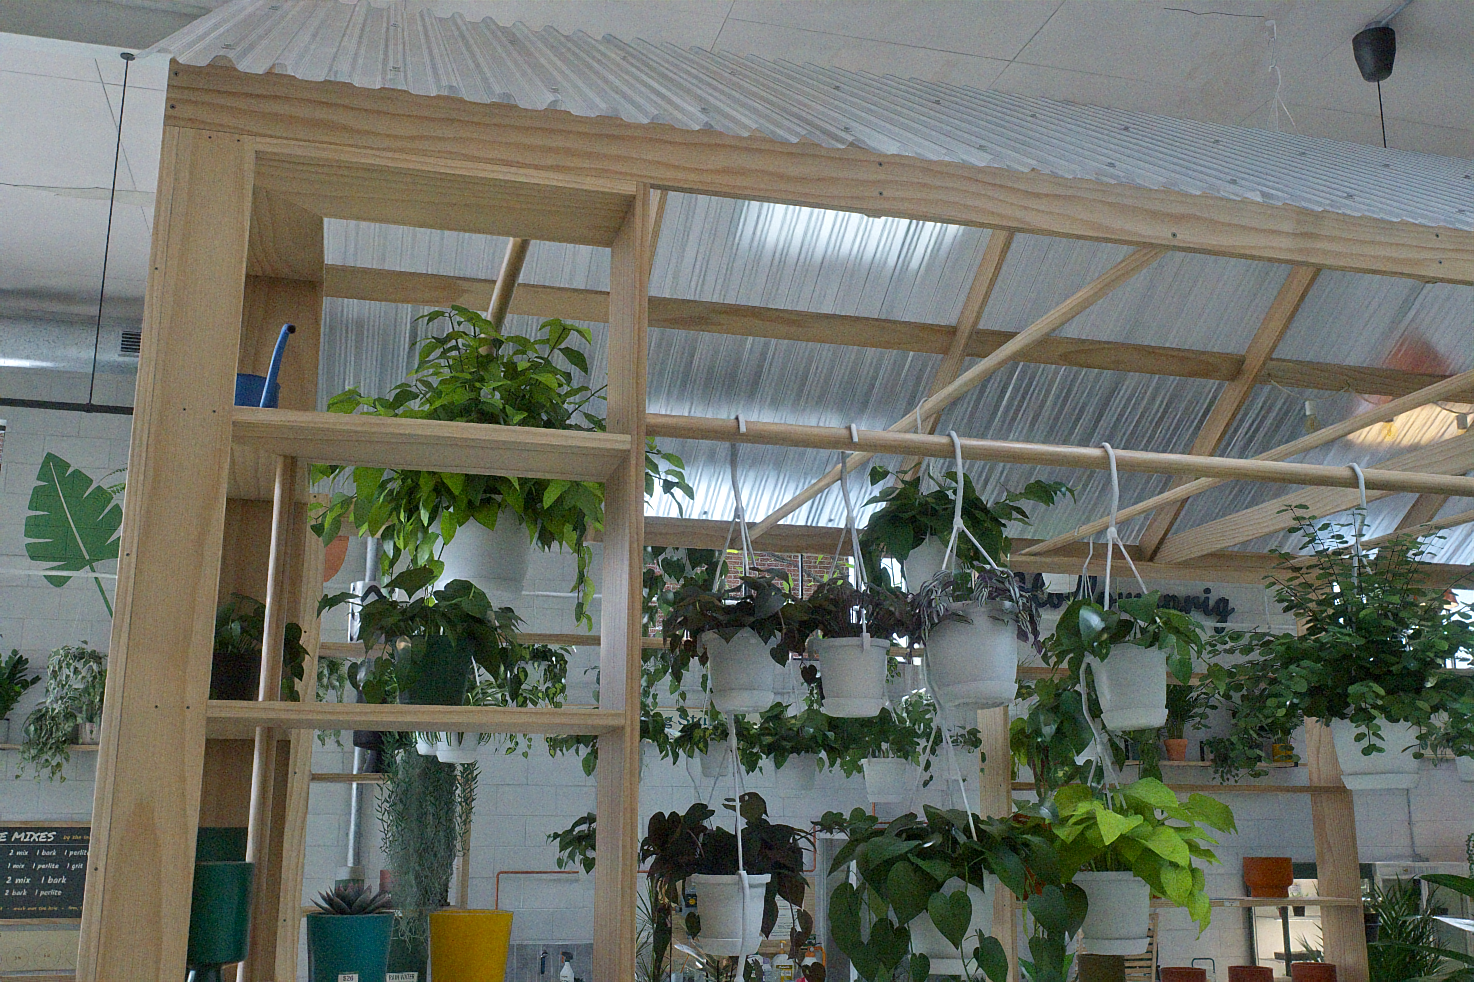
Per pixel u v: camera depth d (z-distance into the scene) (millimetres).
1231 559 4862
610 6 6101
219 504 1679
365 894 1682
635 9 6123
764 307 3896
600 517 2412
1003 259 3795
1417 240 2232
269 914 1998
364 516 2504
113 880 1565
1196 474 2138
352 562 9899
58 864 9016
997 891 4302
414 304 3708
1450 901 11566
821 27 6255
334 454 1855
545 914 9729
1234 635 2105
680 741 4096
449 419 2388
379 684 1865
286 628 2021
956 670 1898
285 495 1851
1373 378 4395
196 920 1634
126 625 1624
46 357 9067
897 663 10758
